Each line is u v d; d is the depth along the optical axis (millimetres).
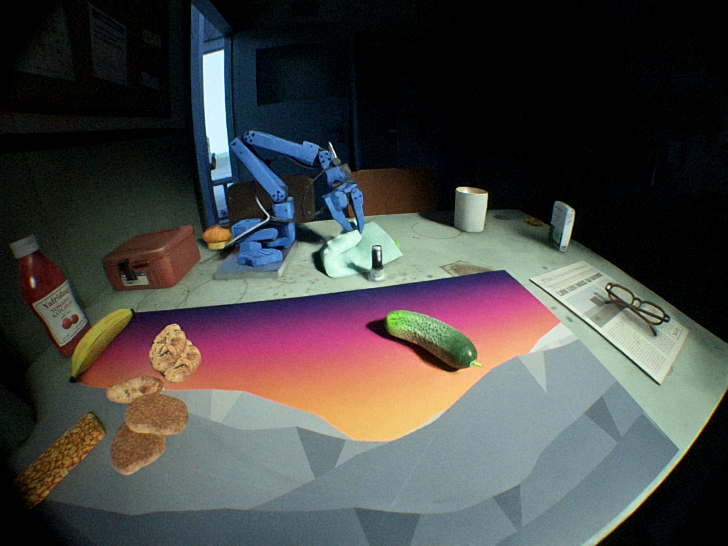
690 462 384
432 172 1046
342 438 198
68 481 94
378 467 172
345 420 215
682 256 918
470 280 418
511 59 1889
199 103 1856
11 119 157
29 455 95
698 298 807
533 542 92
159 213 745
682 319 247
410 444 189
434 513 131
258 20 1426
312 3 1431
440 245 552
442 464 169
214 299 397
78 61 249
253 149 419
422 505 138
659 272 1118
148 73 515
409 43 1431
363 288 417
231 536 106
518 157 2443
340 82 1688
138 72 465
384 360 281
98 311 349
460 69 1568
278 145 396
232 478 151
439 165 1929
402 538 115
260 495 142
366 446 190
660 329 240
